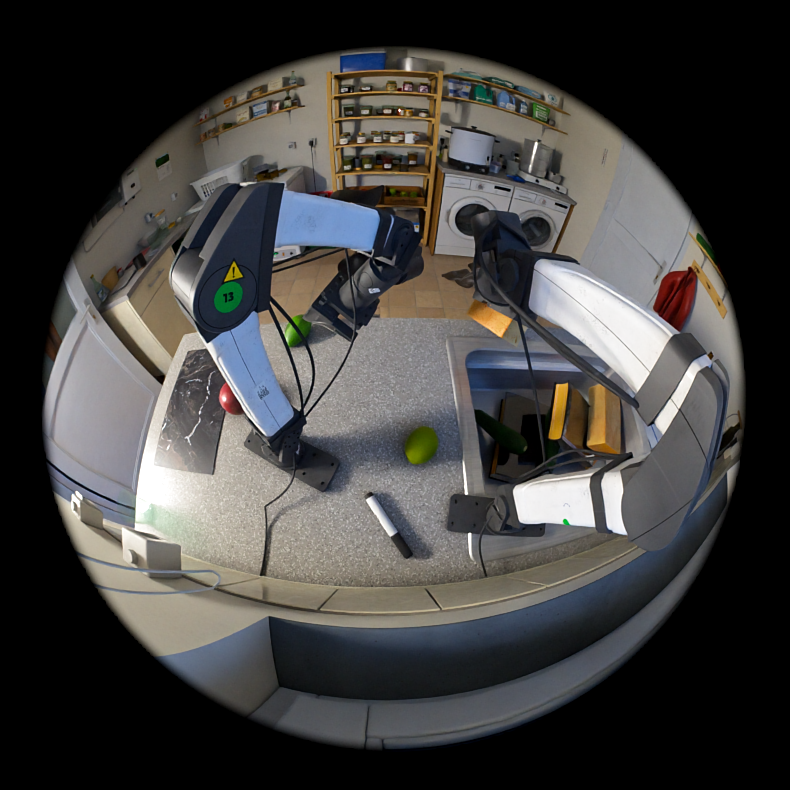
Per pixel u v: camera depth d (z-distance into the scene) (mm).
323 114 1336
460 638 204
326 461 487
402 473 495
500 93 934
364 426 538
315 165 1864
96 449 774
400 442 524
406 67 728
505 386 775
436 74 758
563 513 233
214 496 451
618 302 138
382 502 468
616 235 1232
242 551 405
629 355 137
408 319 677
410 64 683
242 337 229
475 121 1404
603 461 671
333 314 455
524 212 1827
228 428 524
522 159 1499
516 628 204
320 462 486
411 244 339
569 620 198
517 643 193
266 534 423
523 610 216
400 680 175
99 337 788
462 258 2327
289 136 1499
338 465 487
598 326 162
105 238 660
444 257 2318
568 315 193
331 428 534
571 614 202
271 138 1467
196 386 570
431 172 1696
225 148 1387
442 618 234
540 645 186
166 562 218
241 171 1468
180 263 163
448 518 442
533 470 354
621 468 162
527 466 622
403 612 258
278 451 396
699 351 82
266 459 483
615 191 1017
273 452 417
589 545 411
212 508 439
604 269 1503
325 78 894
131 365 1124
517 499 317
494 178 1543
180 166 1103
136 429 1181
